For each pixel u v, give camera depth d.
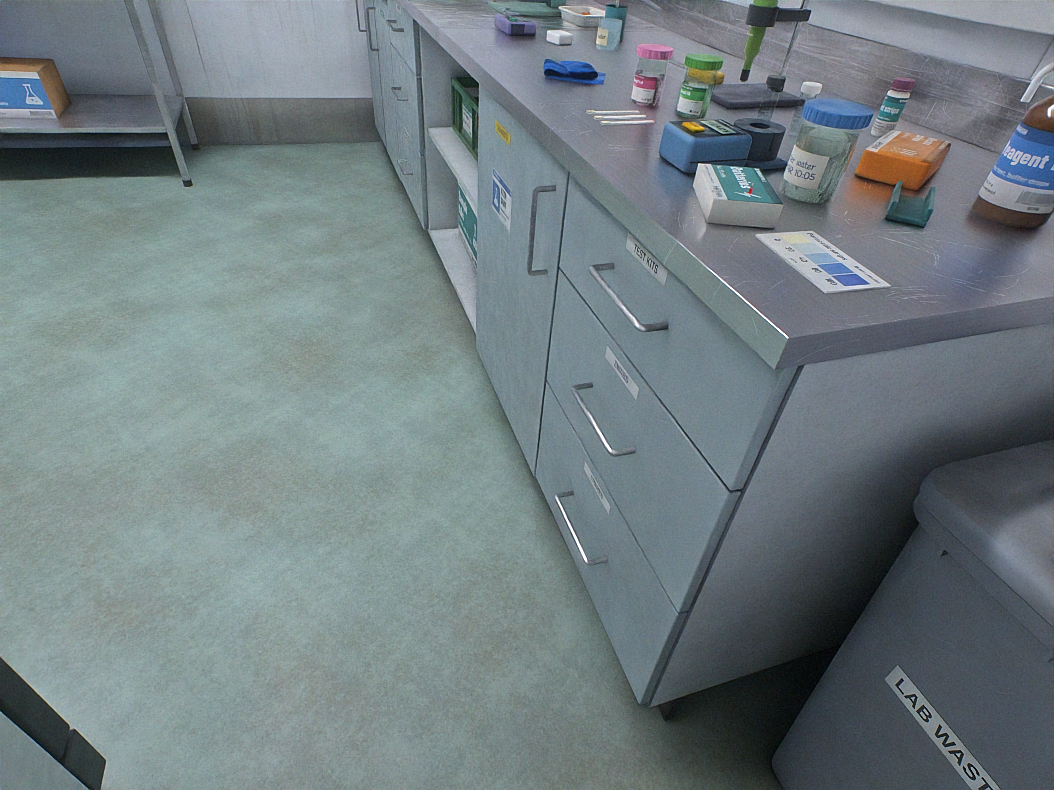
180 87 3.056
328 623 1.235
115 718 1.081
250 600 1.264
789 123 1.060
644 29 1.749
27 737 0.748
